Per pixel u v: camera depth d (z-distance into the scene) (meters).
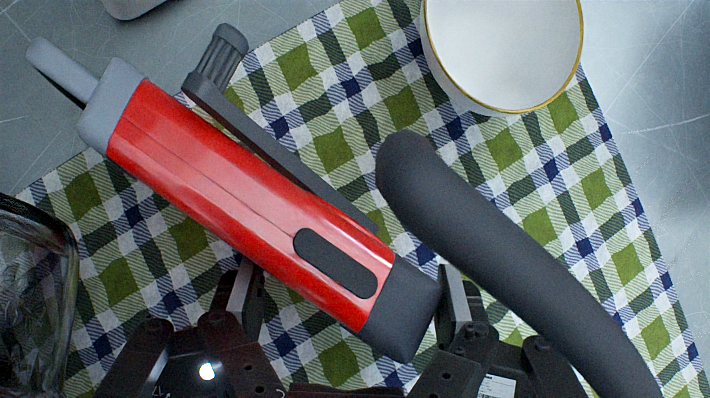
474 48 0.281
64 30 0.263
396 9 0.283
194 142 0.203
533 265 0.055
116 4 0.242
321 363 0.266
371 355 0.270
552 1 0.258
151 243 0.259
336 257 0.204
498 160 0.285
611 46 0.303
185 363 0.184
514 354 0.191
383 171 0.055
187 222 0.262
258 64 0.272
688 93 0.309
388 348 0.209
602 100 0.300
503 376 0.187
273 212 0.205
